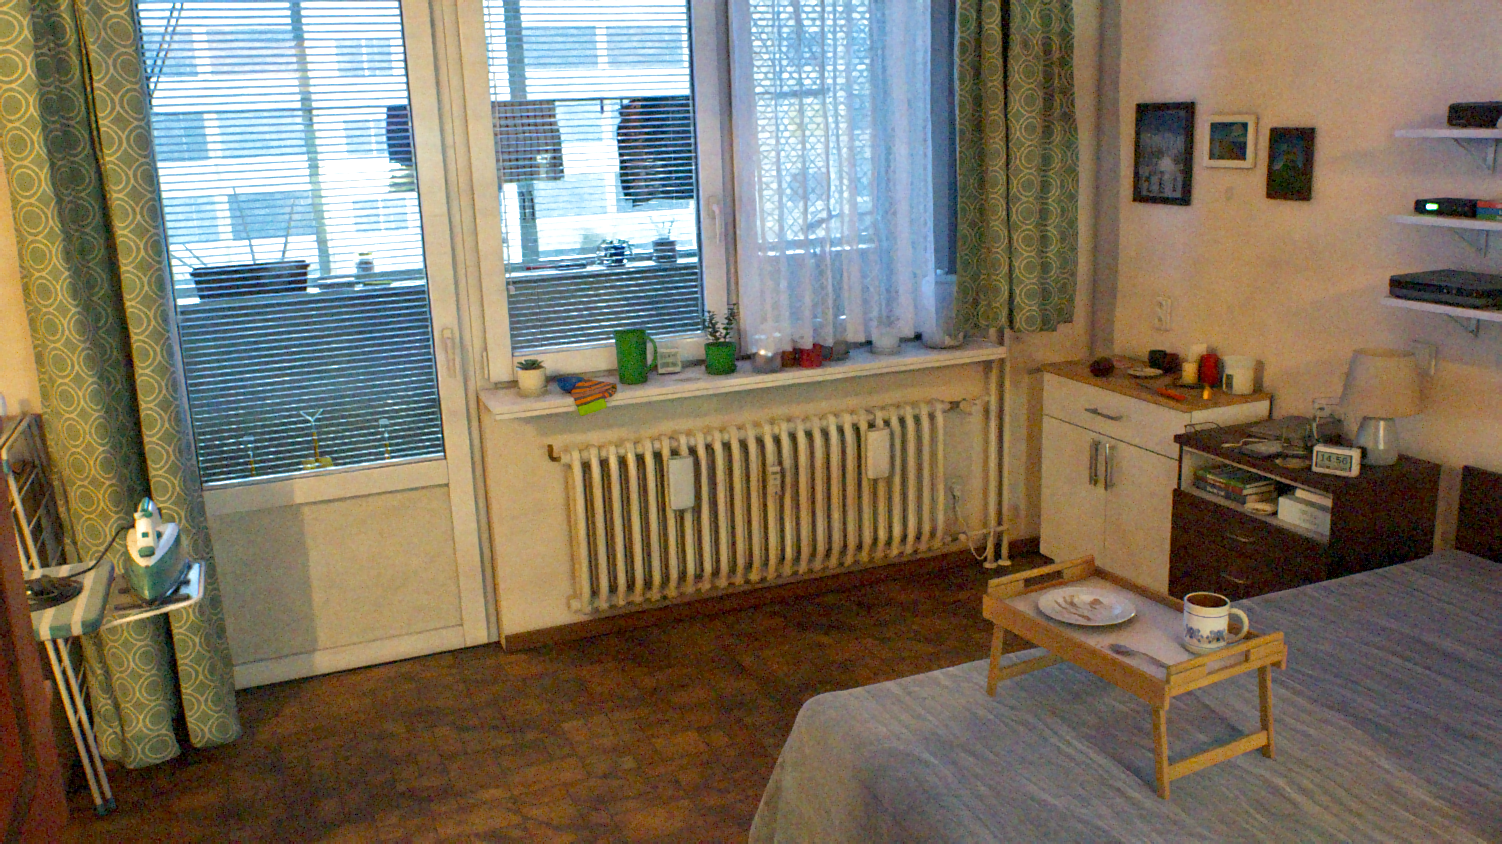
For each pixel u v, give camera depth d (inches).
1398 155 136.42
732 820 123.88
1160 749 86.68
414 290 155.07
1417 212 128.05
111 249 129.72
